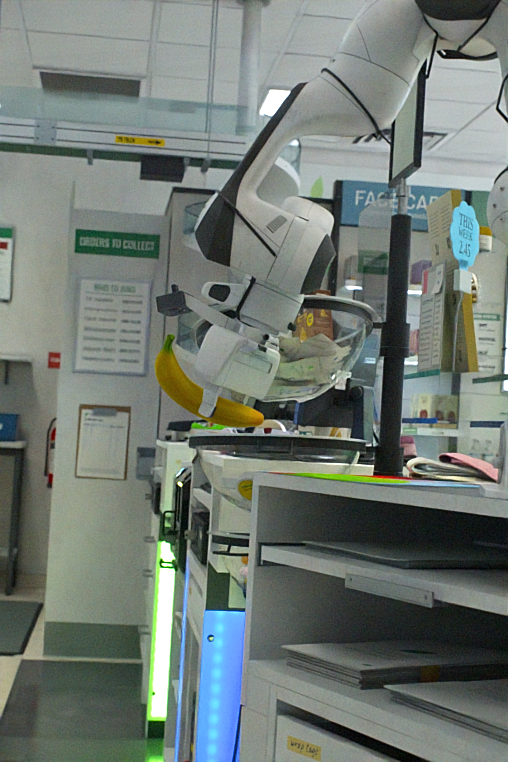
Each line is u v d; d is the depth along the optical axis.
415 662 1.800
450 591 1.519
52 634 5.873
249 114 5.650
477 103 7.249
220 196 1.709
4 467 8.284
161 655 4.496
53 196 8.370
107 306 5.938
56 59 6.832
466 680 1.823
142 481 5.940
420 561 1.702
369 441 2.939
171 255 5.936
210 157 5.390
